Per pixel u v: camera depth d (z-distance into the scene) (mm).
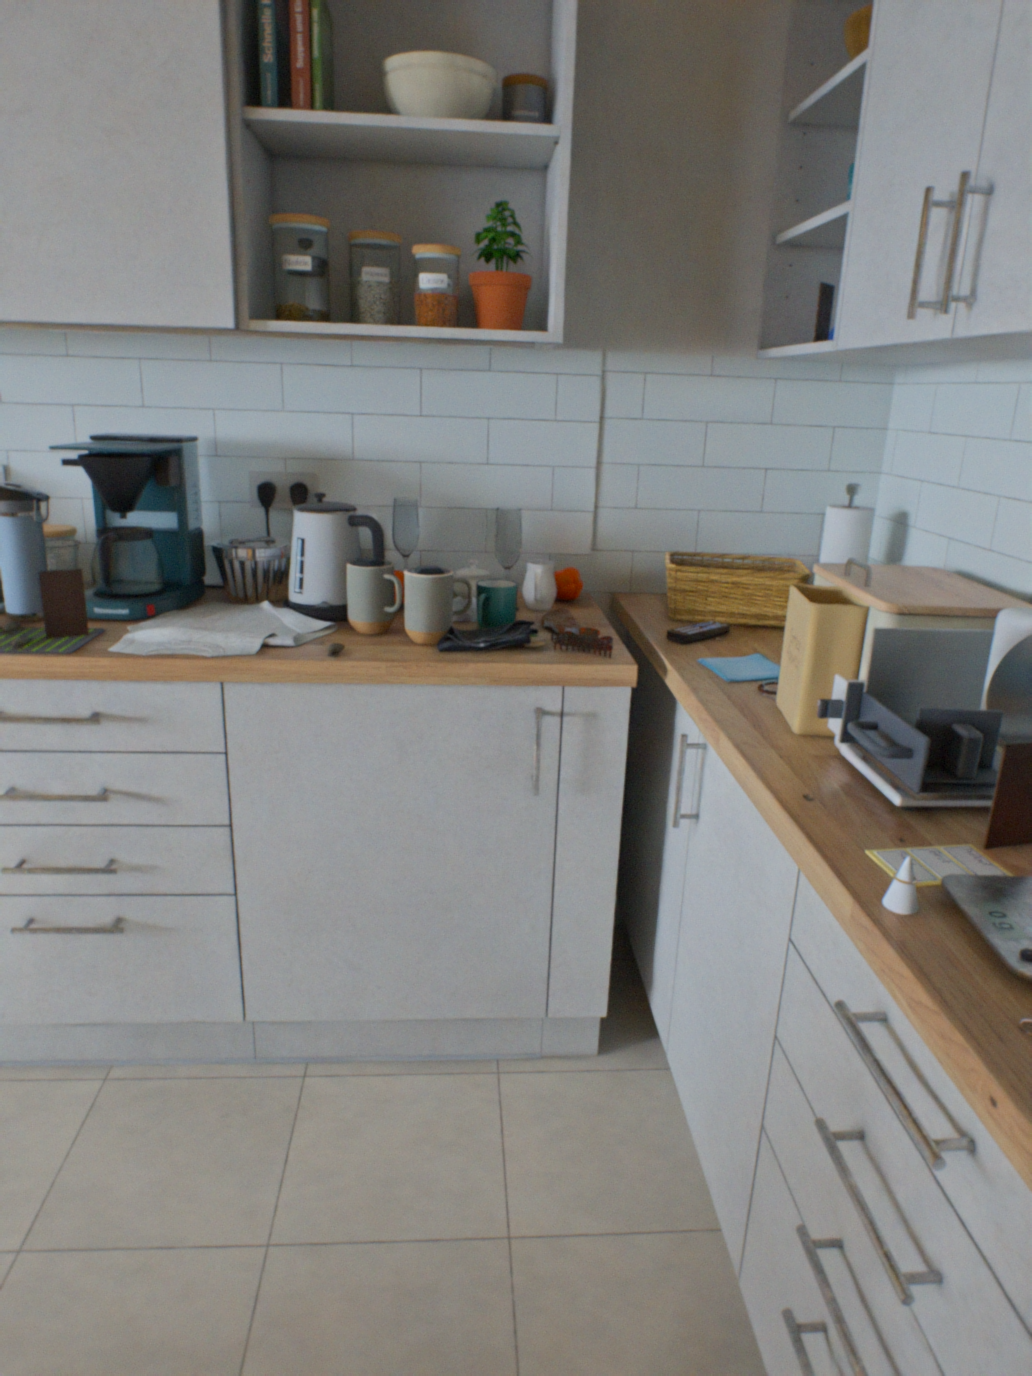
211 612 1858
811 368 2082
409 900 1764
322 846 1717
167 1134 1732
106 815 1667
